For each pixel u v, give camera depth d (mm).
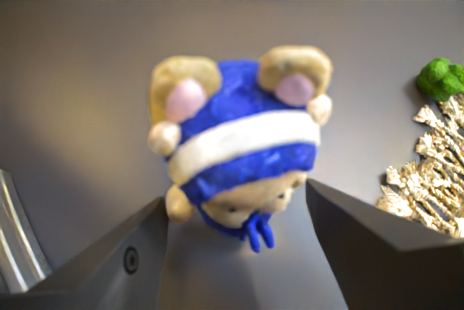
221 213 65
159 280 86
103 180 132
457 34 189
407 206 144
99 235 128
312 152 52
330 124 154
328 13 168
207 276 133
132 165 136
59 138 131
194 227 136
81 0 145
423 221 142
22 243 110
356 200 77
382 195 152
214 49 151
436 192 151
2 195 110
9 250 94
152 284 81
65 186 129
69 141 132
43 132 130
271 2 163
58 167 129
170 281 131
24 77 132
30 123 129
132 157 136
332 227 82
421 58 174
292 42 159
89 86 138
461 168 162
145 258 78
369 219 65
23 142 127
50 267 122
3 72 129
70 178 130
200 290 132
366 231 63
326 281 141
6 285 89
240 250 137
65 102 134
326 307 139
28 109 130
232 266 136
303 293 139
